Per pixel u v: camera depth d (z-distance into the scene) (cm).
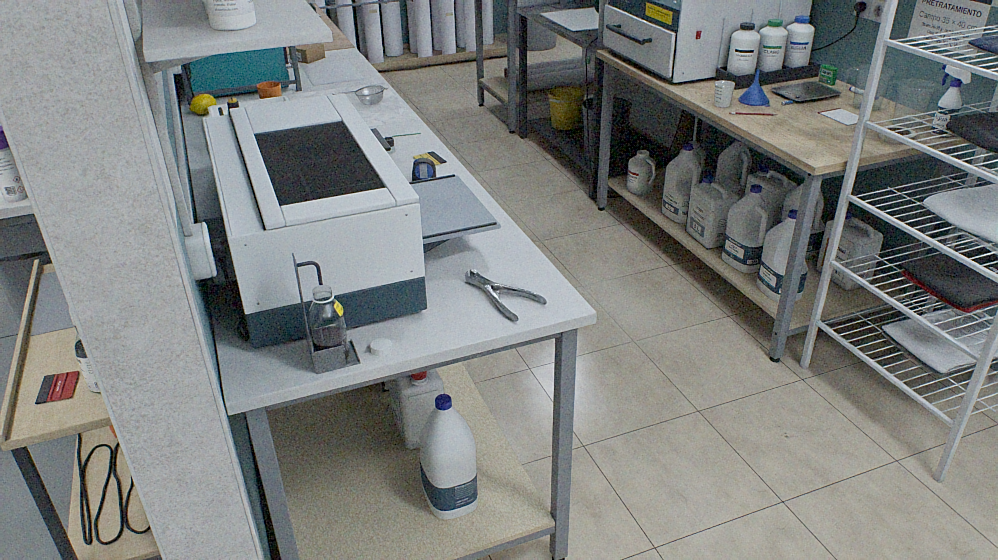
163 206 111.3
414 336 167.0
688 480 246.0
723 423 268.0
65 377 177.4
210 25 128.3
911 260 259.2
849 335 310.3
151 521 137.6
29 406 170.1
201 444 133.6
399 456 231.7
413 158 249.9
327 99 211.0
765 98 299.8
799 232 266.9
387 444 236.1
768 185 338.9
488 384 287.8
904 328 269.1
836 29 325.9
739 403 276.7
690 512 235.0
